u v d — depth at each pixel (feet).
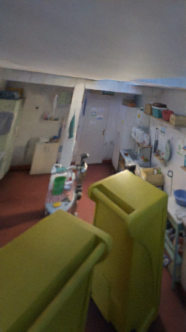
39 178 14.307
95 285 6.369
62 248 4.246
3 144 12.615
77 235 4.660
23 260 3.850
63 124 17.209
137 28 1.062
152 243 6.309
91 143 18.266
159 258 6.555
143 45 1.446
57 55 2.612
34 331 2.876
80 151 17.717
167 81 8.418
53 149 15.537
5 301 3.122
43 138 15.560
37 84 16.557
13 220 9.856
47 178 14.446
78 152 17.574
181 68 2.462
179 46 1.351
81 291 4.395
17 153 15.356
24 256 3.937
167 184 11.748
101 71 4.623
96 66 3.518
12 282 3.419
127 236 5.947
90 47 1.768
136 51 1.704
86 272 3.940
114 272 6.015
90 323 5.988
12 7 0.961
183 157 10.728
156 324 6.171
